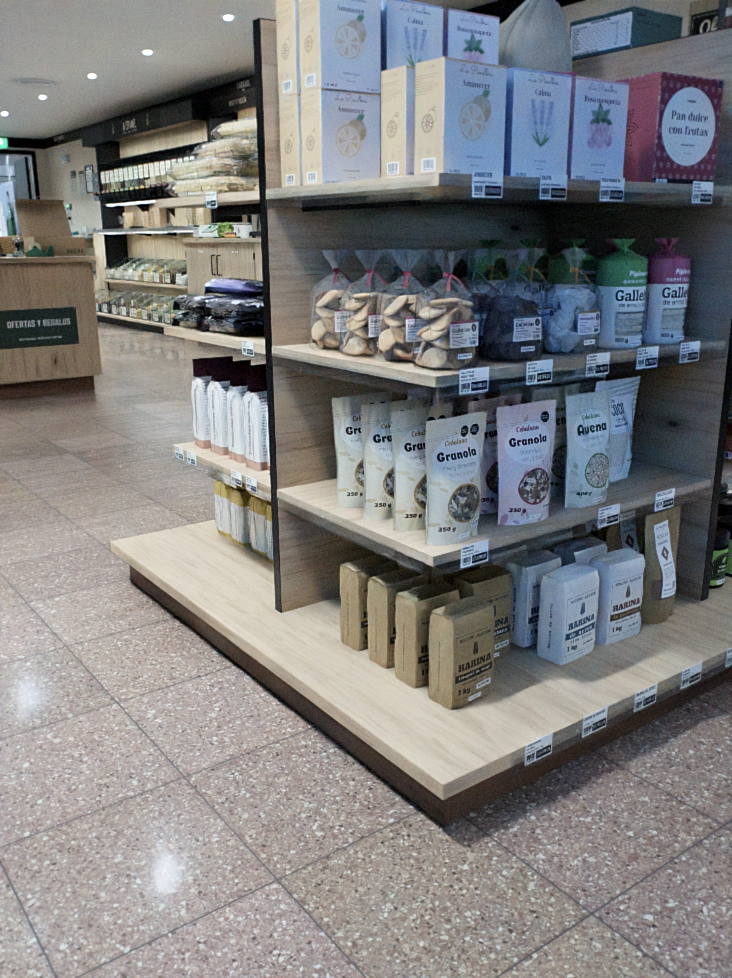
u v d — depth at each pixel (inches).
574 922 46.56
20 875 50.33
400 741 55.59
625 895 48.44
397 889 49.02
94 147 390.30
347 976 43.27
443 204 75.24
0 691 70.91
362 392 74.60
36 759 61.58
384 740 55.72
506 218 79.85
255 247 270.04
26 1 203.43
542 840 52.90
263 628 71.87
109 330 353.21
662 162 63.24
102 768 60.46
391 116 53.84
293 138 63.05
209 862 51.26
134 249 402.90
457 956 44.42
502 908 47.57
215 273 294.25
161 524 112.15
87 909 47.74
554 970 43.52
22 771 60.20
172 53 261.58
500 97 52.74
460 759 53.63
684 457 75.41
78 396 204.54
